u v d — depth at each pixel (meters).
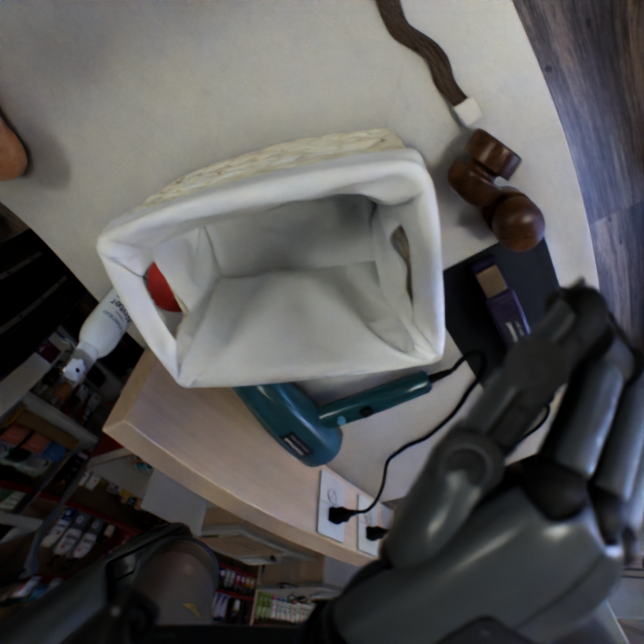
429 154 0.323
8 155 0.266
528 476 0.087
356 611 0.093
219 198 0.196
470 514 0.089
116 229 0.204
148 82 0.272
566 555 0.075
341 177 0.190
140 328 0.250
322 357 0.279
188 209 0.198
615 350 0.093
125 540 2.277
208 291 0.338
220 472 0.405
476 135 0.284
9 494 1.869
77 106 0.277
